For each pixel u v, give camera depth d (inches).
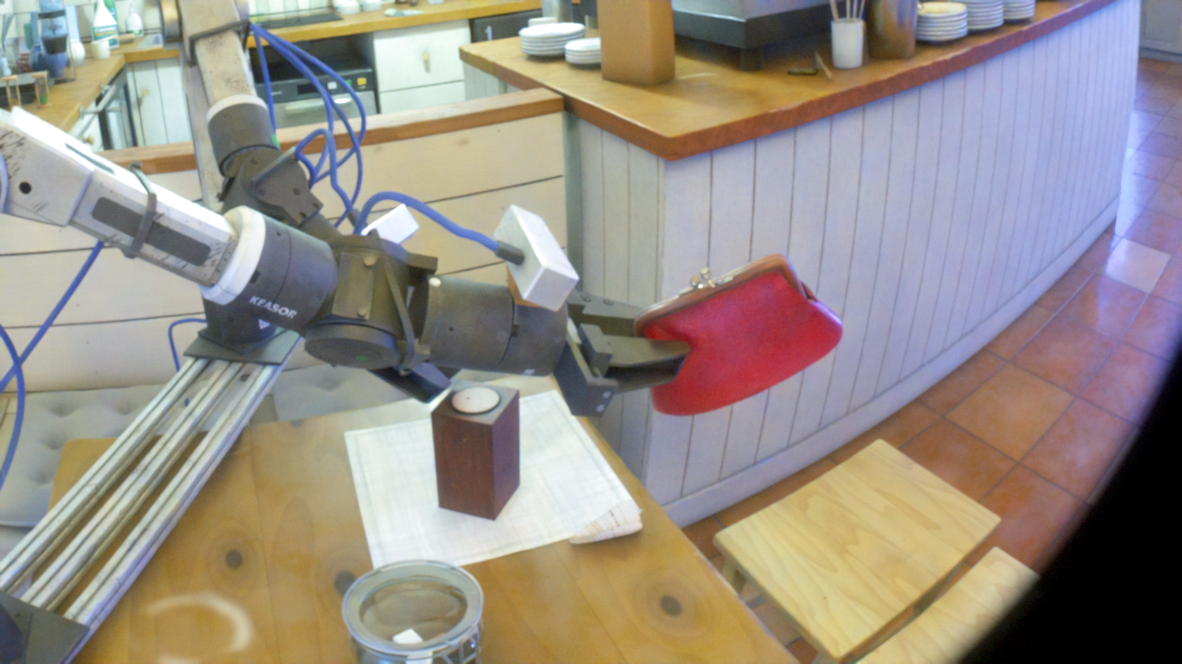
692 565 16.72
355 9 133.61
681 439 46.16
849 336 48.61
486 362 16.92
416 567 16.05
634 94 52.18
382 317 16.60
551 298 15.97
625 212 49.14
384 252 17.72
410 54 122.59
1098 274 52.08
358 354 16.72
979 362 51.53
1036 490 28.68
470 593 14.74
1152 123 78.92
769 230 45.71
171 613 17.41
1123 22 56.93
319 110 121.91
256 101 27.33
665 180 43.78
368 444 26.81
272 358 32.69
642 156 46.31
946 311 51.48
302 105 121.06
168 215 15.10
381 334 16.34
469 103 56.32
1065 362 42.23
